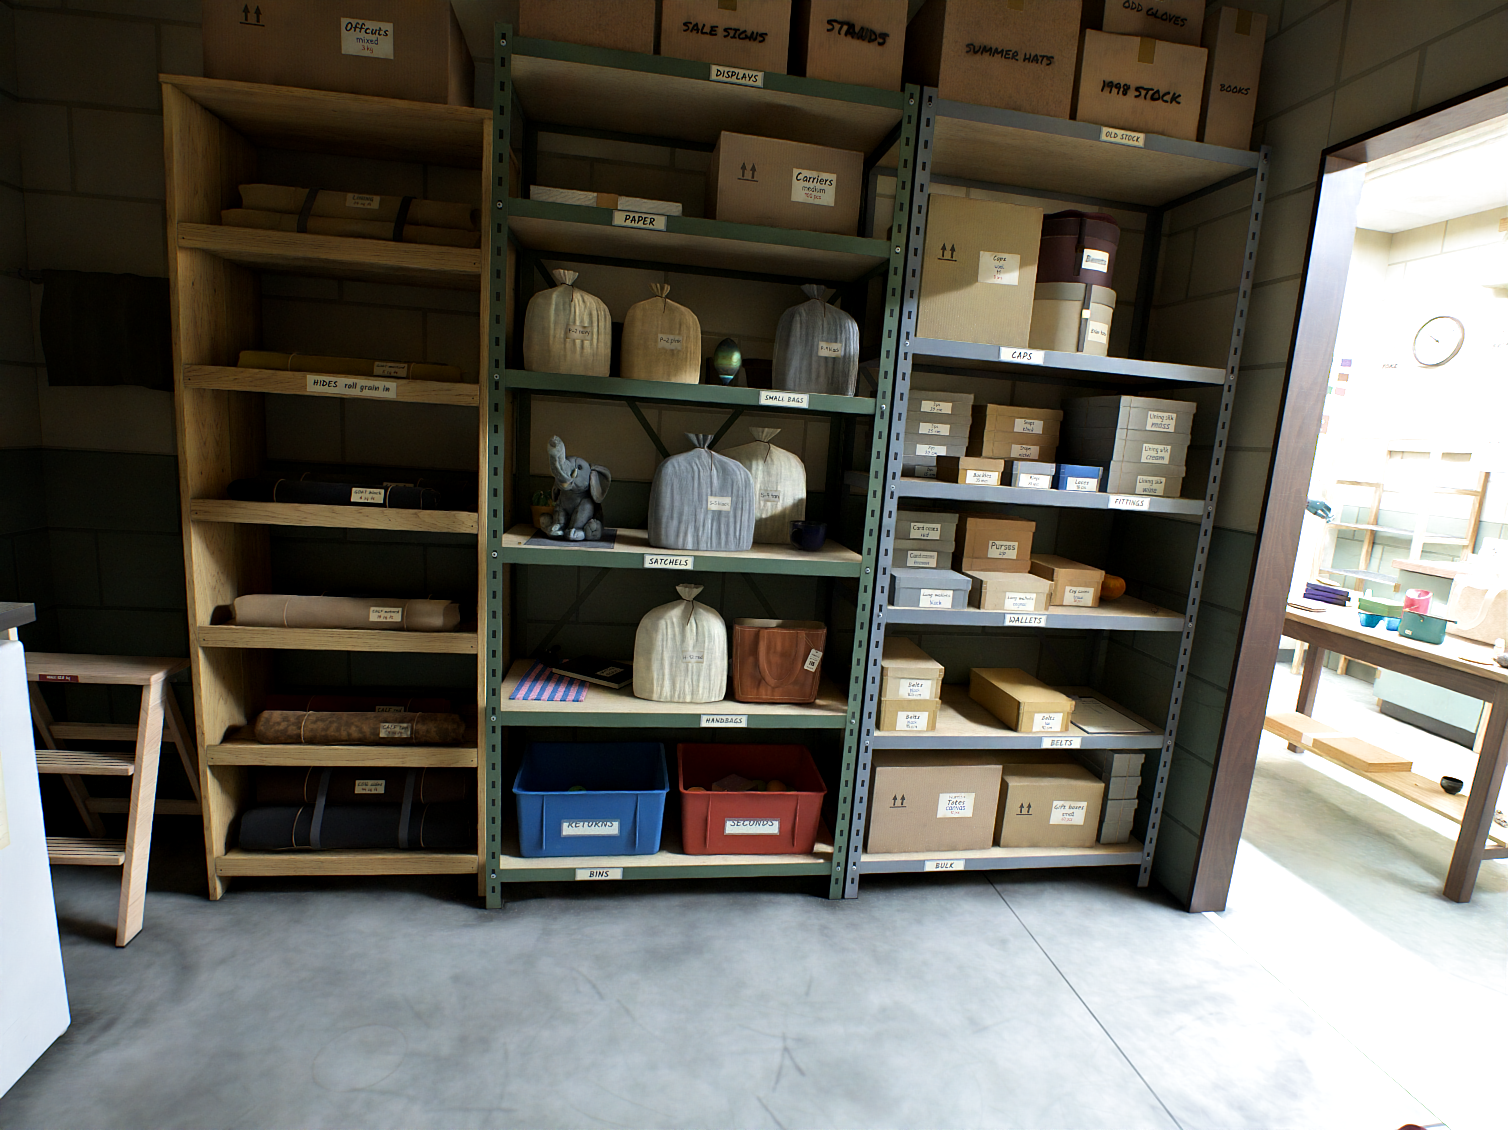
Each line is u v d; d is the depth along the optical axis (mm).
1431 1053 1696
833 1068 1571
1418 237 4640
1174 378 2034
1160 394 2449
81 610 2135
